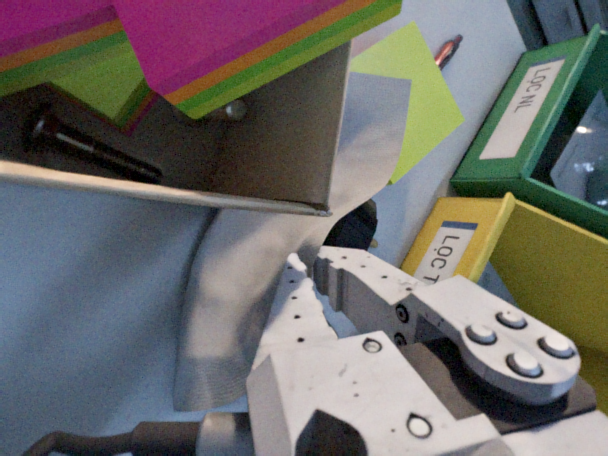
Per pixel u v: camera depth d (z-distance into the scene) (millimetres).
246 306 196
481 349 79
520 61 379
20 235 169
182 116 194
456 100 333
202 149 207
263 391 78
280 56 116
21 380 173
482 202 293
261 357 91
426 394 73
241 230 213
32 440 177
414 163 248
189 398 187
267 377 80
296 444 66
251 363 165
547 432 71
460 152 341
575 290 324
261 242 219
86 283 184
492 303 93
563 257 296
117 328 193
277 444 67
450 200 317
